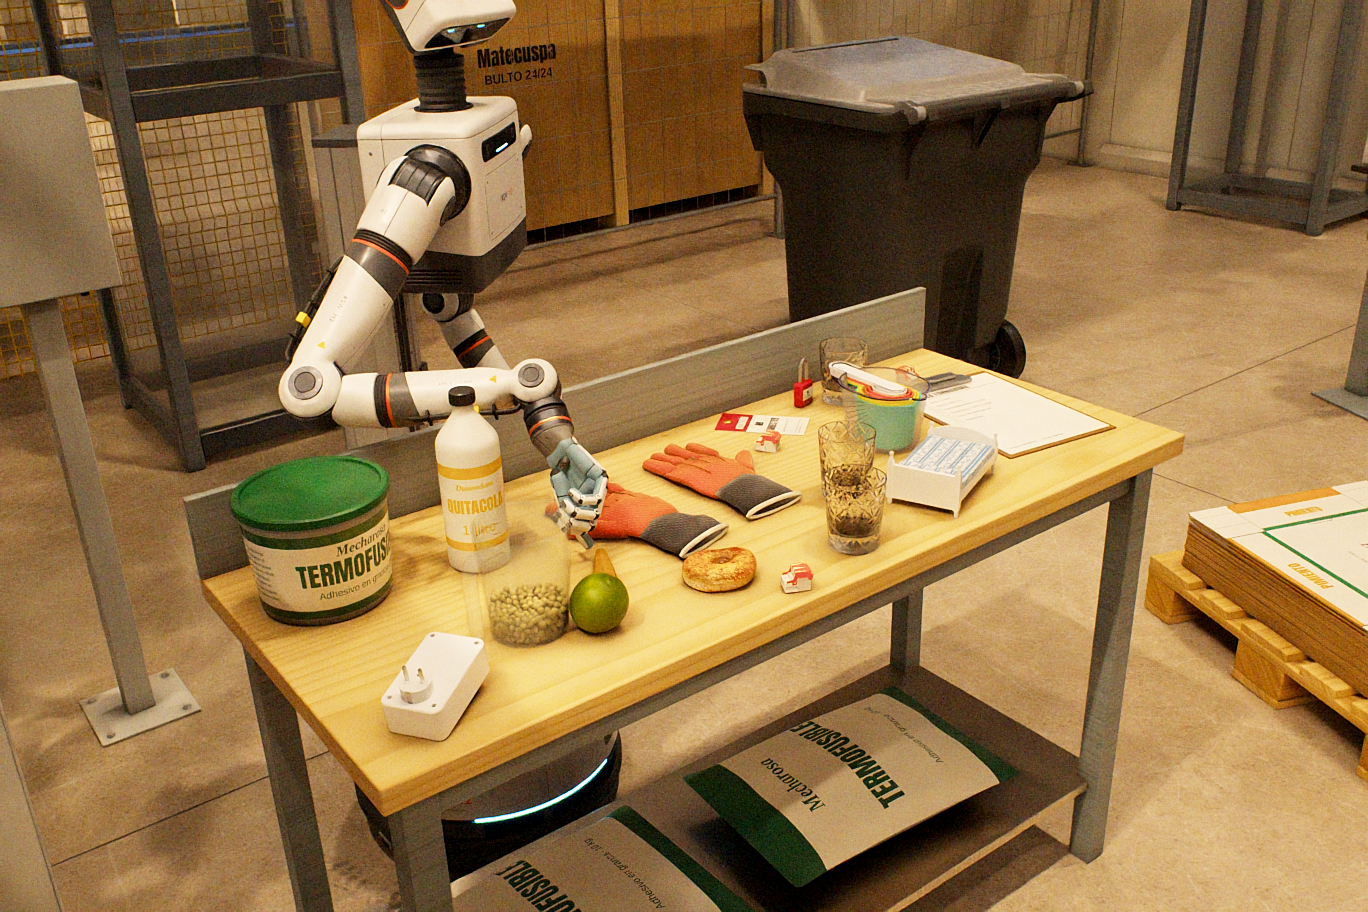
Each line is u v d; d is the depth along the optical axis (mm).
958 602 3238
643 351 5097
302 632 1586
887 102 3798
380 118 1964
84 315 5869
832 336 2293
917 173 3934
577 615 1527
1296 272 5718
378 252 1788
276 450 4322
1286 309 5252
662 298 5746
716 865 2147
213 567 1721
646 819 2261
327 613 1589
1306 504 3034
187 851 2499
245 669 3087
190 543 3713
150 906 2365
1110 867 2357
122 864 2472
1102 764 2277
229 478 4125
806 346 2262
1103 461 1949
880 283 4108
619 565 1710
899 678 2627
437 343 5293
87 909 2364
